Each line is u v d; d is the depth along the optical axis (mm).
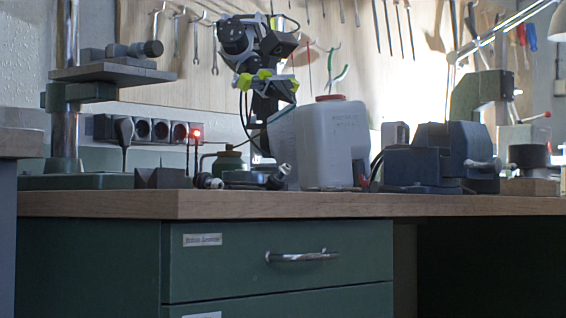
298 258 1236
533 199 1824
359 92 2523
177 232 1123
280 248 1269
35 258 1310
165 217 1109
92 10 1861
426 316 2709
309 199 1284
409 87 2718
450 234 2664
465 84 2475
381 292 1453
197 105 2047
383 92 2613
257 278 1231
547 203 1872
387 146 1635
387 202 1432
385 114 2617
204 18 2073
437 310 2684
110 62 1419
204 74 2067
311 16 2371
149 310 1133
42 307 1292
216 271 1173
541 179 2094
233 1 2148
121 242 1178
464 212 1614
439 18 2862
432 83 2819
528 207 1806
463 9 2979
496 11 3153
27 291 1320
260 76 1740
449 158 1557
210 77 2081
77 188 1350
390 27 2651
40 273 1299
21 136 1160
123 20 1894
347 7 2493
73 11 1546
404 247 2709
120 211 1169
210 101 2079
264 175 1767
